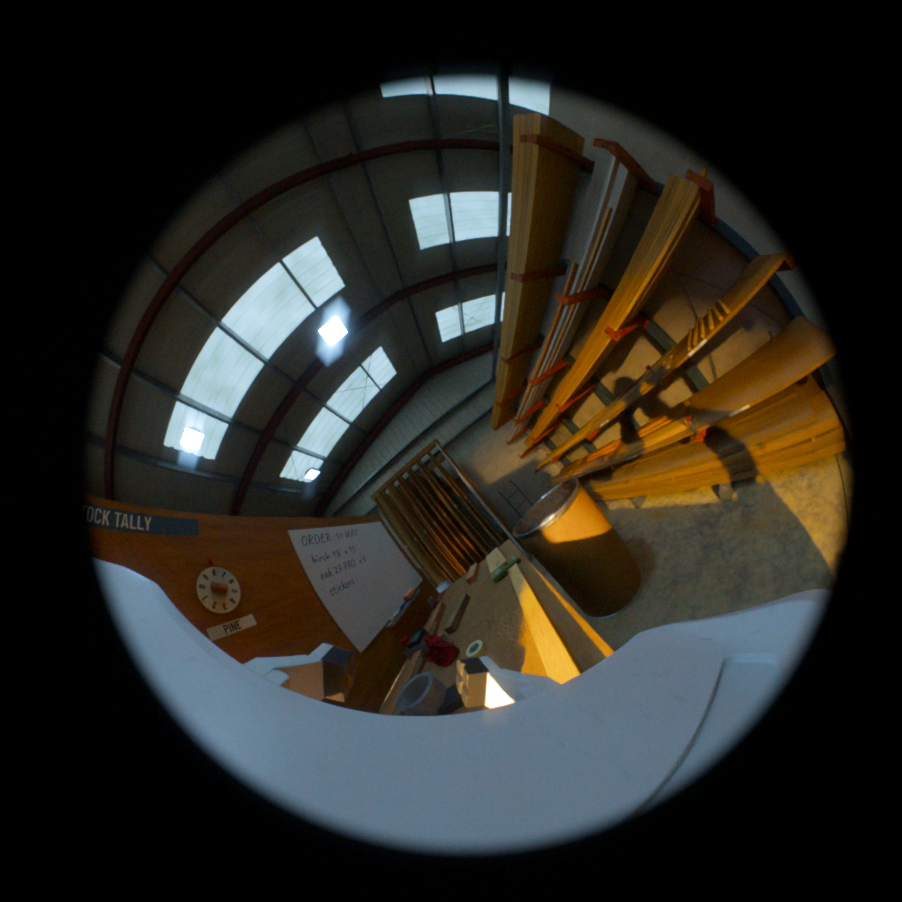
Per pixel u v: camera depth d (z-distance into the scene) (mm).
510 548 933
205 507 1141
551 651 182
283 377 1829
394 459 4538
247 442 1775
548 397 2636
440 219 1380
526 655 229
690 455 681
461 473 2976
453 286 2908
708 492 588
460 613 568
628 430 1695
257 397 1631
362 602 513
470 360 5099
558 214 401
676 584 470
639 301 487
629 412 1511
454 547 2714
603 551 771
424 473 2809
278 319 1244
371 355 3064
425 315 3358
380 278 2044
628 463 1540
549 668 152
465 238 1889
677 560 569
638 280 421
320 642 259
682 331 541
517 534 1085
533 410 2616
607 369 1453
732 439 341
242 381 1264
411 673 299
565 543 827
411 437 4627
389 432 4725
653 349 869
